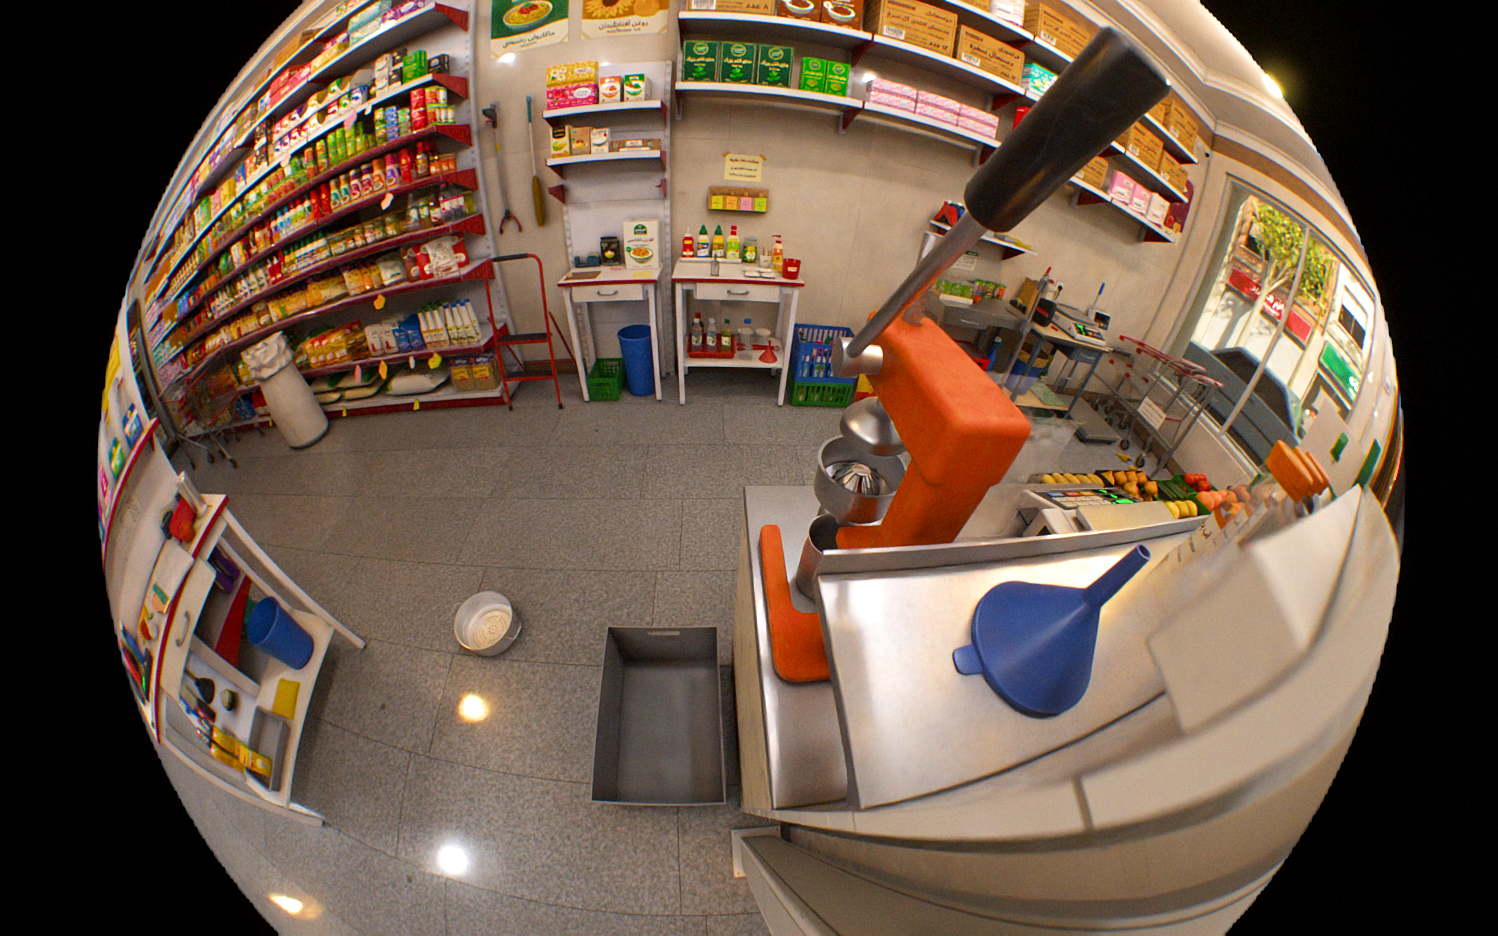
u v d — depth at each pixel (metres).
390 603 1.302
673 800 0.986
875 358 0.306
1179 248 1.963
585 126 1.541
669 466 2.050
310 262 1.358
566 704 1.169
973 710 0.176
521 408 2.341
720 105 1.589
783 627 0.523
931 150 1.769
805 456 2.188
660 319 2.362
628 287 1.923
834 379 2.411
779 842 0.716
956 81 1.445
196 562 0.393
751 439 2.259
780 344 2.525
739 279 1.898
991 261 2.265
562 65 1.157
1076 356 2.258
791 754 0.427
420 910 0.527
